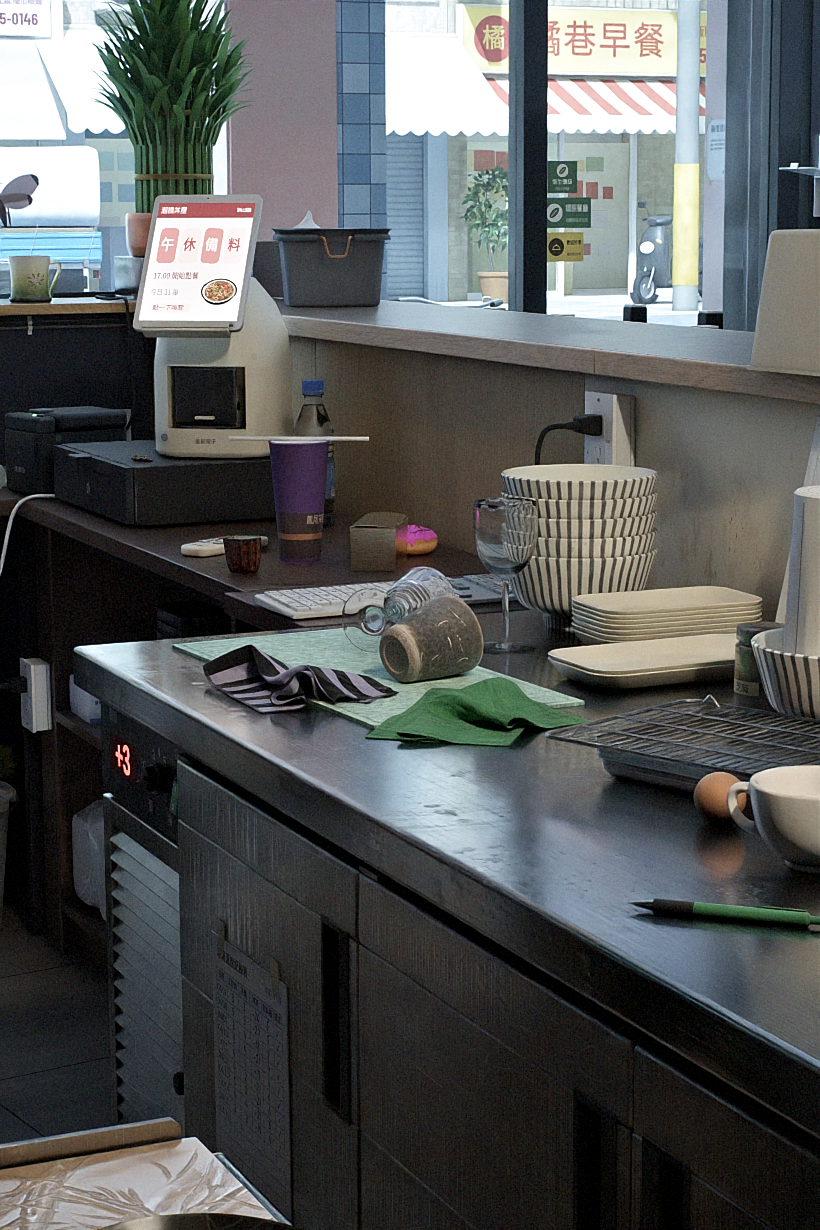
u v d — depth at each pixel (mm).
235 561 3406
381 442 3892
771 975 1639
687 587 2909
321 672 2532
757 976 1637
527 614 3068
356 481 3997
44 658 4310
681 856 1937
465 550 3637
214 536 3796
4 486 4477
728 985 1619
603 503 2883
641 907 1787
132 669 2722
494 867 1908
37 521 4174
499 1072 1906
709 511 2993
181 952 2612
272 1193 2399
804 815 1850
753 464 2894
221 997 2496
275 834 2323
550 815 2068
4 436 4807
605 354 3120
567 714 2466
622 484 2888
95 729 4116
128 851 2831
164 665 2744
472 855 1943
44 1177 1293
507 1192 1908
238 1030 2455
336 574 3404
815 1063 1476
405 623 2607
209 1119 2567
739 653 2488
